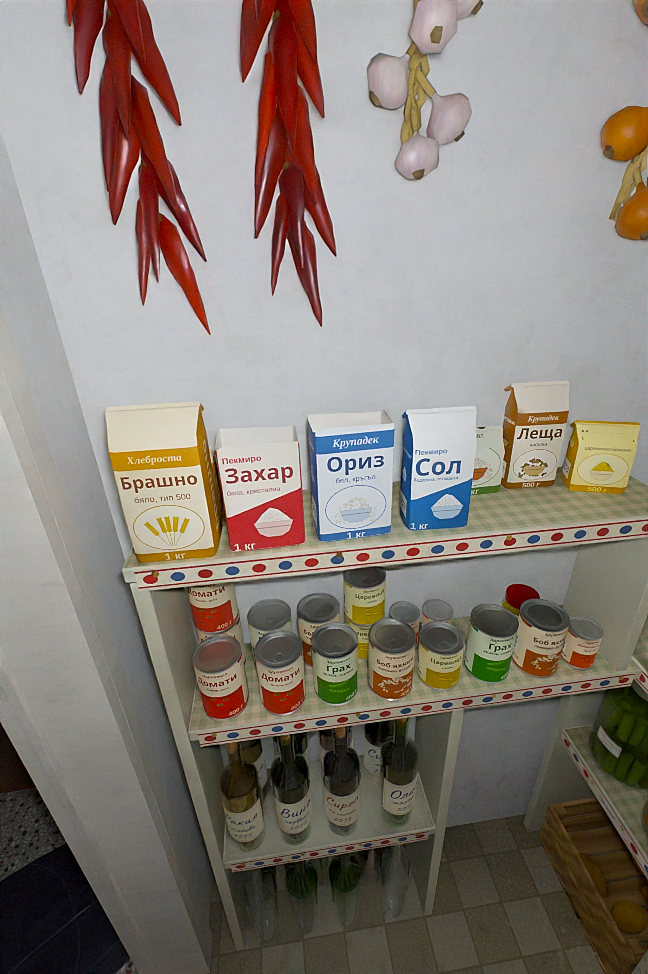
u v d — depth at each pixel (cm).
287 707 71.6
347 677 71.3
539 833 123.4
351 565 59.5
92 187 52.6
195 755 74.2
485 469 67.4
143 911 87.0
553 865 118.0
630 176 57.1
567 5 50.8
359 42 49.9
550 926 108.0
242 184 54.4
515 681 76.5
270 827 93.5
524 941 105.8
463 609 90.5
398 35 50.1
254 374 64.6
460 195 57.8
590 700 102.1
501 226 60.1
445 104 48.9
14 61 47.1
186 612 76.8
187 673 73.7
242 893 109.1
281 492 54.7
